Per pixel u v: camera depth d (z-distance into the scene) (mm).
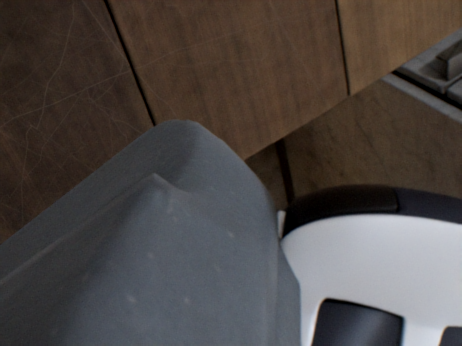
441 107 695
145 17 119
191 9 121
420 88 738
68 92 124
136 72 126
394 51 144
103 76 124
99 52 121
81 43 118
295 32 132
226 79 133
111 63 123
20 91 120
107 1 116
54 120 126
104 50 121
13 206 135
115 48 121
